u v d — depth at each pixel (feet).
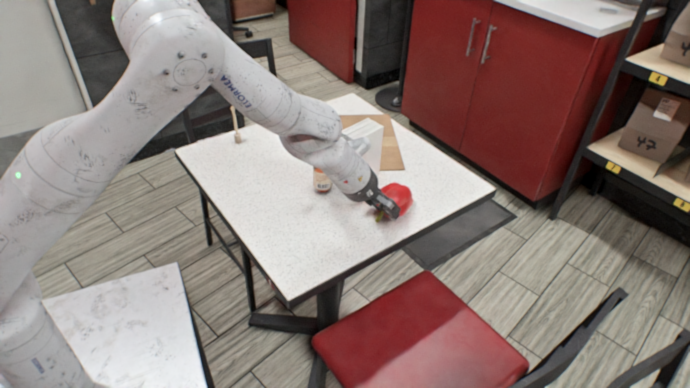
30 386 2.296
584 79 5.717
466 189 3.707
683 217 6.538
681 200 5.419
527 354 5.319
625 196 7.286
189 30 1.420
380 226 3.349
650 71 5.211
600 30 5.236
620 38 5.673
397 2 9.440
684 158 6.059
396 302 3.921
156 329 2.849
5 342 2.067
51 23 6.439
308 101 2.283
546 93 6.126
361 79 10.261
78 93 7.138
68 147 1.559
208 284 5.971
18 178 1.619
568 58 5.704
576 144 6.697
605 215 7.232
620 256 6.554
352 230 3.309
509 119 6.780
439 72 7.631
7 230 1.683
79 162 1.588
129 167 7.842
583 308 5.839
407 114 8.718
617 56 5.898
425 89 8.059
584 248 6.656
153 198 7.242
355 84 10.450
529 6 5.849
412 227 3.350
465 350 3.588
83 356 2.697
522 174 6.939
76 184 1.636
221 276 6.078
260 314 5.504
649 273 6.321
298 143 2.430
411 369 3.453
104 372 2.625
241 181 3.708
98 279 5.987
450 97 7.623
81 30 6.455
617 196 7.397
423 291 4.019
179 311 2.954
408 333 3.691
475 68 6.973
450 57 7.313
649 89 5.823
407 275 6.177
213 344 5.307
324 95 10.007
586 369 5.194
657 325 5.673
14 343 2.095
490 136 7.200
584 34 5.438
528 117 6.494
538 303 5.880
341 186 2.818
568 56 5.695
